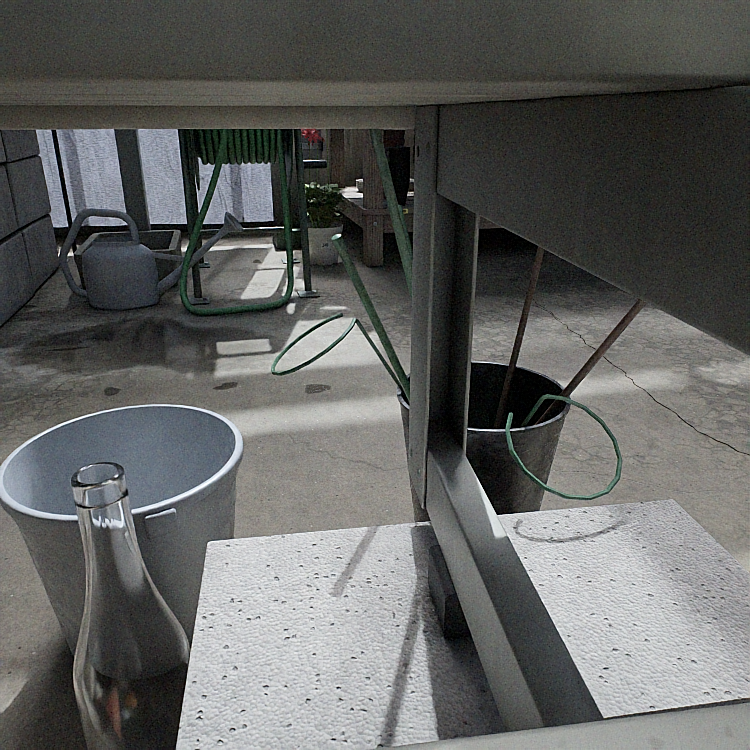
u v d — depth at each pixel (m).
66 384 1.279
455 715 0.347
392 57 0.119
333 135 2.743
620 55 0.125
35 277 1.935
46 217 2.135
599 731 0.089
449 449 0.449
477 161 0.297
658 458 1.004
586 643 0.394
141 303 1.775
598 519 0.515
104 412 0.695
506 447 0.596
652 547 0.482
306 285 1.896
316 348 1.475
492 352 1.450
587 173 0.188
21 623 0.679
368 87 0.132
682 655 0.385
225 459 0.684
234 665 0.379
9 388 1.260
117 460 0.713
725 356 1.425
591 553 0.475
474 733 0.337
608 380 1.298
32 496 0.629
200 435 0.707
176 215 2.538
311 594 0.435
